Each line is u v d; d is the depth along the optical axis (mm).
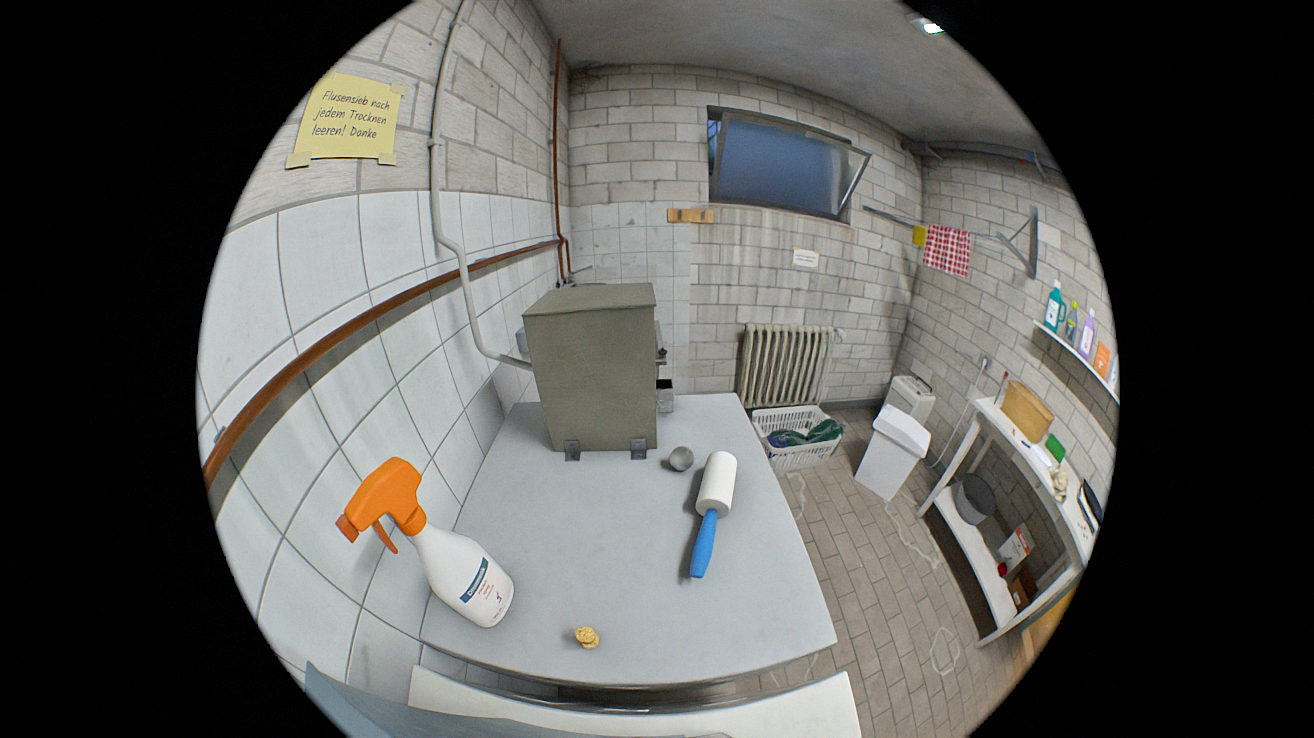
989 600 457
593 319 425
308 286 138
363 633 135
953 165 794
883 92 615
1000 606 374
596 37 591
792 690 197
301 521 115
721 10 373
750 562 357
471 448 554
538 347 441
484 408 627
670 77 974
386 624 186
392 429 317
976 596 629
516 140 616
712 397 713
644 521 426
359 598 162
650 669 235
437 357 444
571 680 217
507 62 365
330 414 194
